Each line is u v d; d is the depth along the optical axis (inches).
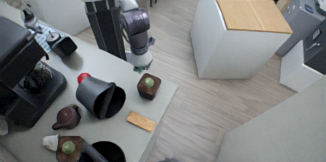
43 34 35.04
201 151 59.10
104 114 25.68
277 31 50.02
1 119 24.87
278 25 51.64
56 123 23.52
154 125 26.61
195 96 70.16
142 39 18.59
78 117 25.45
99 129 26.06
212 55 59.61
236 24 49.53
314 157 19.62
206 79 74.96
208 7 61.87
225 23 50.22
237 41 53.61
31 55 19.82
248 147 40.41
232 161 45.22
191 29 86.58
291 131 27.51
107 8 41.53
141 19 16.80
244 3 55.89
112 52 55.96
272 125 34.60
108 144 22.17
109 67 32.10
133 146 25.23
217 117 66.20
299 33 72.55
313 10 65.81
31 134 24.43
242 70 70.15
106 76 31.04
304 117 25.75
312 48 61.87
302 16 66.16
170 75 74.45
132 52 20.14
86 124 26.26
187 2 102.94
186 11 98.24
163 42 84.15
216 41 55.38
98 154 20.03
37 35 34.77
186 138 61.06
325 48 54.12
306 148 22.08
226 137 59.58
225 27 49.57
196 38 77.97
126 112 27.87
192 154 58.34
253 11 54.01
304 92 28.60
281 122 31.83
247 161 37.46
